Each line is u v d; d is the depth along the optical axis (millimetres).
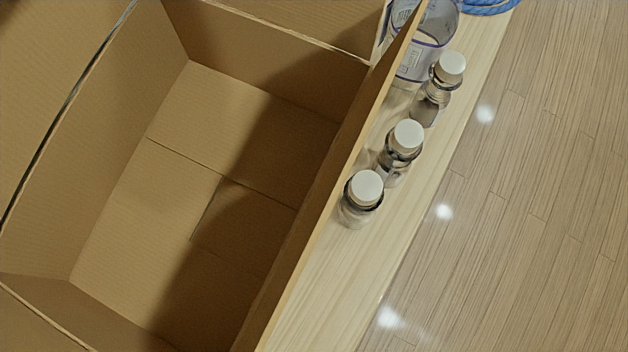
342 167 240
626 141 1459
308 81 460
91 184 460
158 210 509
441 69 409
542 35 1568
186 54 539
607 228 1380
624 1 1624
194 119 531
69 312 373
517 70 1528
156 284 483
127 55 423
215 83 543
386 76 249
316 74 437
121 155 497
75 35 350
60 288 432
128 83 448
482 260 1362
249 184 511
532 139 1461
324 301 487
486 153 1449
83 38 360
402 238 504
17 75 311
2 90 302
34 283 391
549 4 1606
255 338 233
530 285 1339
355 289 490
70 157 404
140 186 516
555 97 1502
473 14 575
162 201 511
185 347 466
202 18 430
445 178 1429
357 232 506
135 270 487
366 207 395
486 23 575
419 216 510
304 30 380
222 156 520
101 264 489
